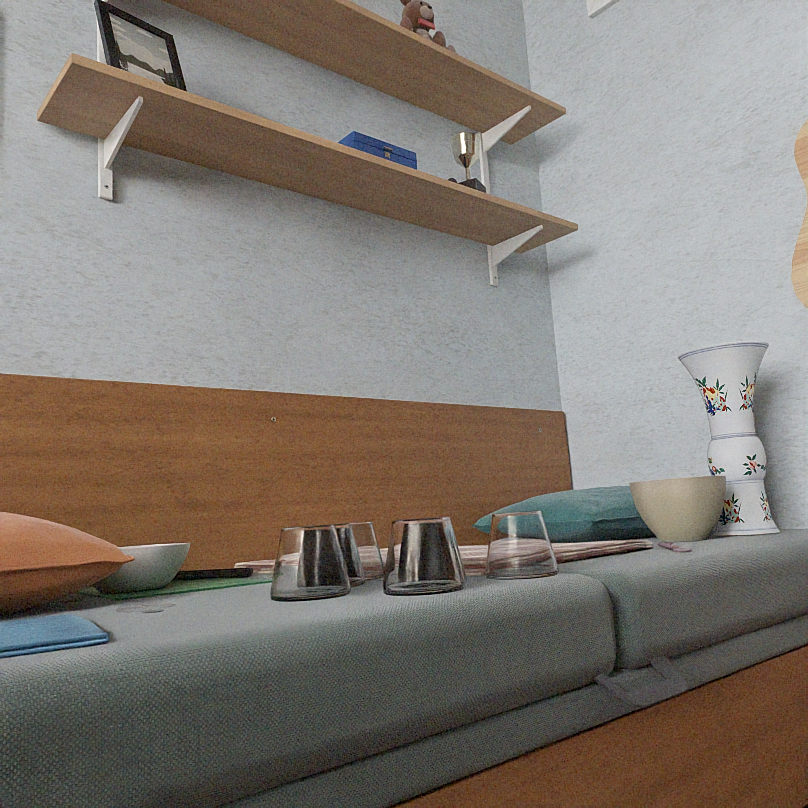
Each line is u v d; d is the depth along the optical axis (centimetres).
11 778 44.8
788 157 172.0
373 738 62.3
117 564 85.9
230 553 141.8
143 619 71.2
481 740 71.2
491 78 185.8
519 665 74.4
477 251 205.1
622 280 204.8
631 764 86.7
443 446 182.5
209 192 153.2
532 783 75.8
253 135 140.6
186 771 51.6
